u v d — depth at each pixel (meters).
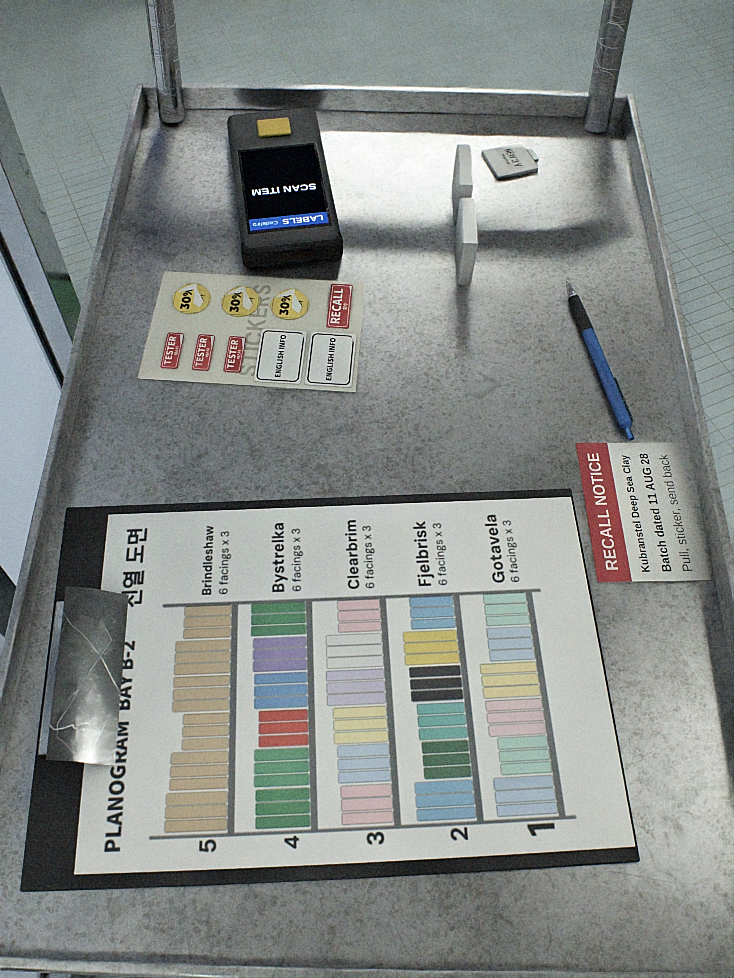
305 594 0.536
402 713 0.500
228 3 2.280
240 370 0.624
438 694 0.506
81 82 2.112
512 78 2.131
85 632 0.510
